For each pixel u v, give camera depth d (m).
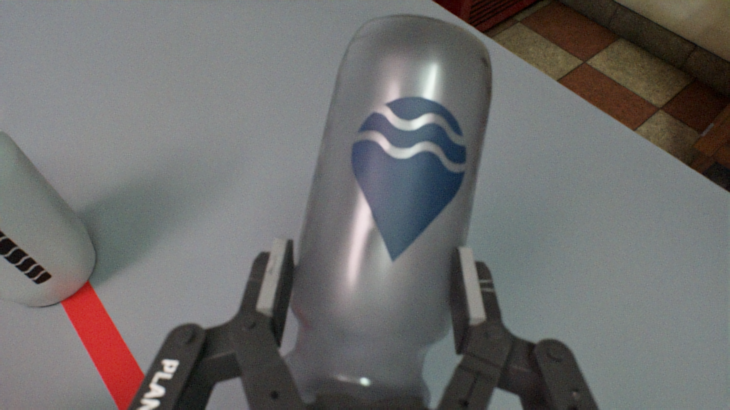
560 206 0.426
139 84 0.493
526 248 0.401
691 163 1.473
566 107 0.498
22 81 0.489
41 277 0.322
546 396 0.144
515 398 0.333
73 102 0.475
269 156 0.446
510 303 0.373
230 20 0.558
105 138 0.451
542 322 0.365
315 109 0.483
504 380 0.158
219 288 0.371
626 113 1.585
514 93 0.507
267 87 0.498
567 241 0.406
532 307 0.371
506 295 0.376
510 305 0.372
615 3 1.766
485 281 0.181
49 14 0.551
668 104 1.617
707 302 0.379
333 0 0.588
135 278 0.373
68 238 0.330
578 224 0.416
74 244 0.337
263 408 0.128
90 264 0.364
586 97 1.622
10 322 0.350
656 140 1.522
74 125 0.459
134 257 0.383
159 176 0.429
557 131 0.478
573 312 0.370
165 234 0.396
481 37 0.558
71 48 0.520
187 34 0.541
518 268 0.390
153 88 0.491
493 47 0.548
